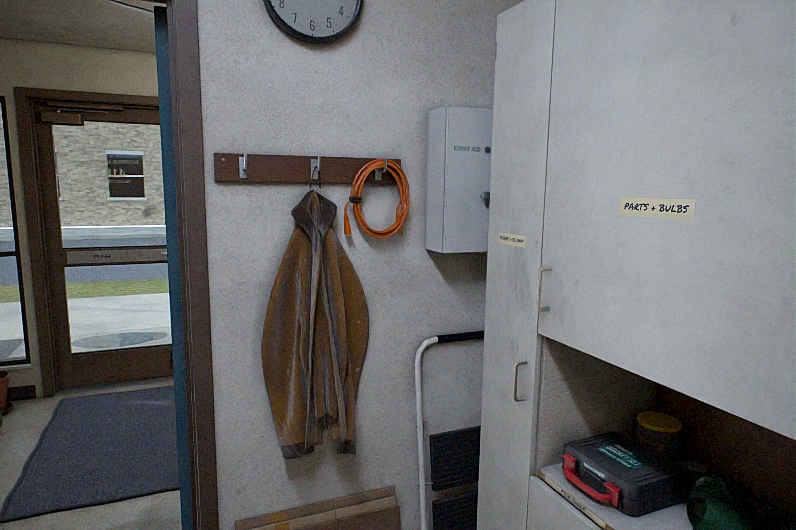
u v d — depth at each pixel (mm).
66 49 3502
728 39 801
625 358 1018
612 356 1048
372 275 1748
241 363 1621
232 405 1629
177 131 1504
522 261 1310
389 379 1830
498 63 1366
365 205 1703
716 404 847
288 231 1618
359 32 1614
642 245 968
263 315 1626
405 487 1920
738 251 802
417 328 1844
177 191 1527
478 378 1976
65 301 3797
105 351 3954
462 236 1688
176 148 1509
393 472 1891
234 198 1543
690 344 885
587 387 1348
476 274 1906
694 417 1347
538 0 1207
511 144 1330
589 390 1352
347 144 1651
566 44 1129
